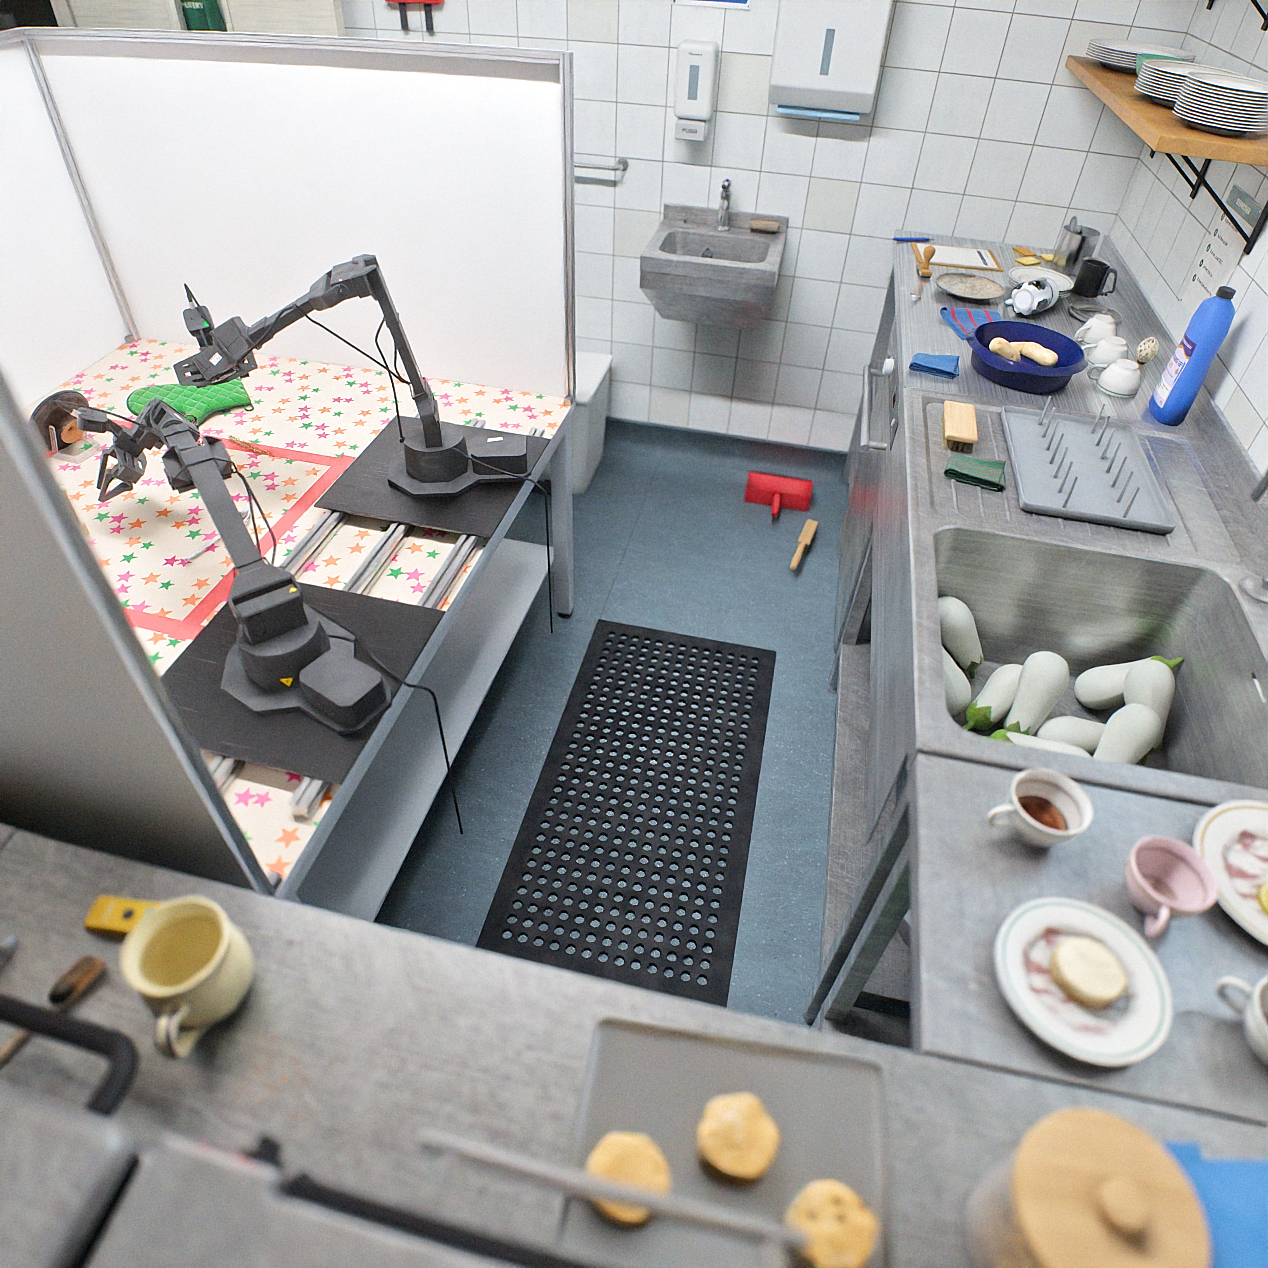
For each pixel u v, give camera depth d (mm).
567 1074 737
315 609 1336
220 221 1957
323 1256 426
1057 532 1375
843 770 1890
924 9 2110
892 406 1933
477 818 1998
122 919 806
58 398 1723
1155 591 1360
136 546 1587
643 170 2545
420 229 1856
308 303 1435
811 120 2351
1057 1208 552
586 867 1899
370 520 1670
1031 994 782
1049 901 850
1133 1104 728
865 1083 735
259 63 1686
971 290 2135
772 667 2395
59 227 1948
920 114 2276
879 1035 1461
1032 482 1475
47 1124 584
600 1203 627
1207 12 1901
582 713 2247
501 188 1752
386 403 2017
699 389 3012
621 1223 635
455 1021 768
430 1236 438
